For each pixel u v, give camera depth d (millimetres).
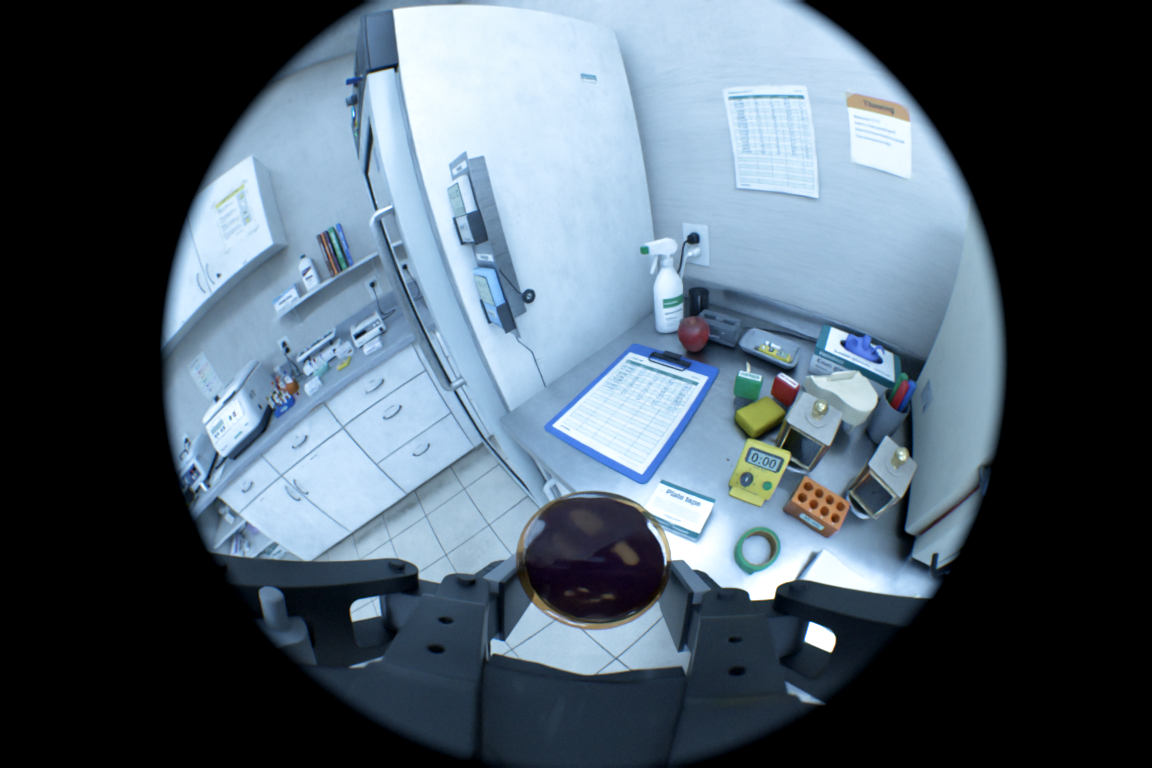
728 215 635
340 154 892
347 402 982
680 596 60
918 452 232
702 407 516
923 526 141
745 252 659
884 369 369
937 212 188
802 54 210
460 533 1222
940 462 154
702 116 501
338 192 997
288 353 1068
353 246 1200
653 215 813
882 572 158
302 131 636
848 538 231
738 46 293
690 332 611
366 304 1382
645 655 652
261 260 739
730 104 427
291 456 793
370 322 1142
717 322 647
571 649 715
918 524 150
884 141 211
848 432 361
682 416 506
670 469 428
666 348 685
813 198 433
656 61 453
